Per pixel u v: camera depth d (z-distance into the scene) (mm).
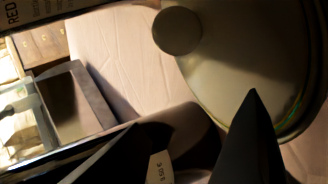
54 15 184
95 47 565
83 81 630
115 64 498
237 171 56
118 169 110
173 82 339
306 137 182
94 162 106
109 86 571
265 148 63
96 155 110
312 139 177
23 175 272
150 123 292
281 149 211
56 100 607
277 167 73
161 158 277
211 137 284
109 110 581
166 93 365
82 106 592
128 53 430
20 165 282
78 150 282
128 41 414
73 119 577
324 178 174
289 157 205
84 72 645
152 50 358
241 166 57
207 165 291
